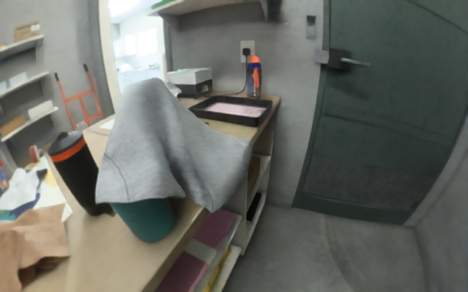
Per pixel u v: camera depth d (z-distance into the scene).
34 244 0.092
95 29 1.062
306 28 0.591
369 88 0.597
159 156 0.176
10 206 0.135
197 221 0.227
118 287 0.116
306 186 1.006
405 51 0.425
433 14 0.239
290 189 1.066
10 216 0.119
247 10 0.642
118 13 3.009
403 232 0.752
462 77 0.268
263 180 1.092
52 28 0.698
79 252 0.138
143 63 4.308
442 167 0.506
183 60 0.911
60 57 0.916
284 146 0.933
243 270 0.766
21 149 0.699
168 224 0.187
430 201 0.615
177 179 0.255
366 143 0.720
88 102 1.389
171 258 0.173
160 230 0.175
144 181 0.142
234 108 0.613
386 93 0.564
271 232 0.982
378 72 0.542
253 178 0.725
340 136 0.771
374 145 0.702
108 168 0.155
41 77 0.713
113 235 0.177
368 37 0.489
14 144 0.593
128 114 0.177
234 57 0.793
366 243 0.785
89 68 1.283
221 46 0.787
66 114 1.158
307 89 0.732
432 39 0.309
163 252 0.169
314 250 0.831
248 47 0.733
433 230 0.520
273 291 0.646
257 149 0.992
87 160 0.179
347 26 0.510
